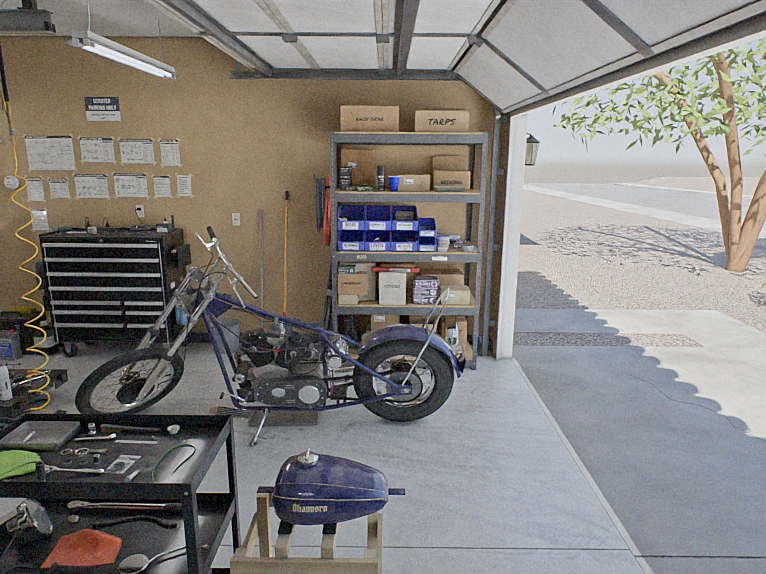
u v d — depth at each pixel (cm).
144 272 446.1
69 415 190.2
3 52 450.8
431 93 456.3
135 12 373.2
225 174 473.6
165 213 482.1
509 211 443.1
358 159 452.9
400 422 357.9
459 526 256.7
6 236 488.1
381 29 287.2
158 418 190.2
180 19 269.5
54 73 454.5
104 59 451.6
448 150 467.4
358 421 358.8
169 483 150.0
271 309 502.9
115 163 471.9
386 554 238.2
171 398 391.1
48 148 469.2
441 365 336.4
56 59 451.9
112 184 476.3
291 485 163.4
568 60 244.9
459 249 440.0
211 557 169.3
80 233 453.3
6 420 187.4
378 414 352.8
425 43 323.7
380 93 456.6
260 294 484.6
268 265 492.9
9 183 472.9
